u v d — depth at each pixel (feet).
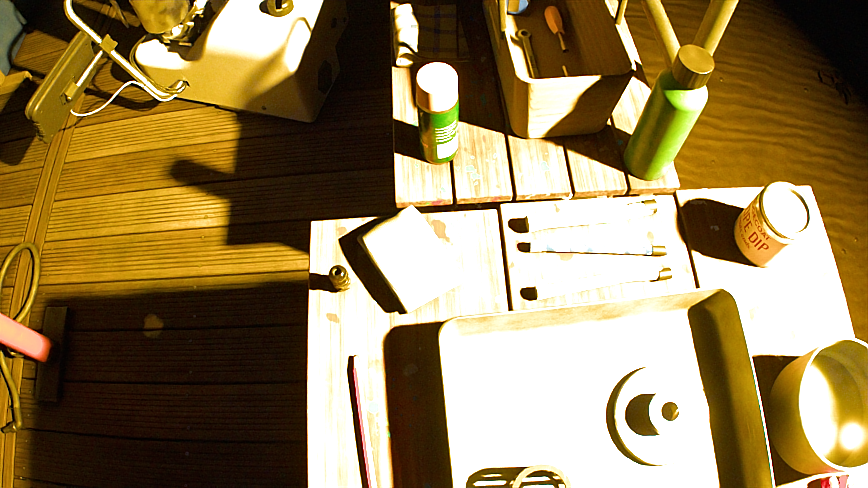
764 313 1.791
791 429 1.467
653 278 1.839
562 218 1.916
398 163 3.175
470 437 1.665
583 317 1.762
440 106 2.693
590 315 1.754
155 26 4.765
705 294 1.716
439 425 1.696
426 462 1.650
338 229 1.986
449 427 1.553
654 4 3.467
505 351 1.772
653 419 1.577
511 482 1.591
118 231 5.021
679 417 1.573
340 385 1.758
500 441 1.656
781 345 1.739
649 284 1.858
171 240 4.953
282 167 5.228
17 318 4.536
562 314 1.726
